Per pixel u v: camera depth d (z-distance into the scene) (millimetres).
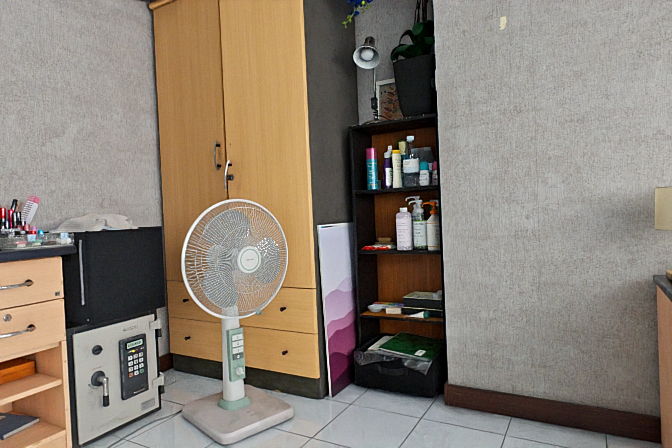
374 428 1611
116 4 2145
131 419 1707
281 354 1947
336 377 1928
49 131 1858
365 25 2256
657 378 1436
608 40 1469
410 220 1968
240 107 2013
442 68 1746
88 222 1650
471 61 1690
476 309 1714
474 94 1689
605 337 1504
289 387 1947
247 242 1641
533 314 1613
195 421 1677
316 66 1923
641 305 1450
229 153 2056
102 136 2062
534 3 1575
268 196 1951
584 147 1514
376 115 2077
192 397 1960
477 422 1622
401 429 1595
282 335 1941
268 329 1979
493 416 1663
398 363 1862
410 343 2012
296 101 1860
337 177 2057
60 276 1484
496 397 1674
